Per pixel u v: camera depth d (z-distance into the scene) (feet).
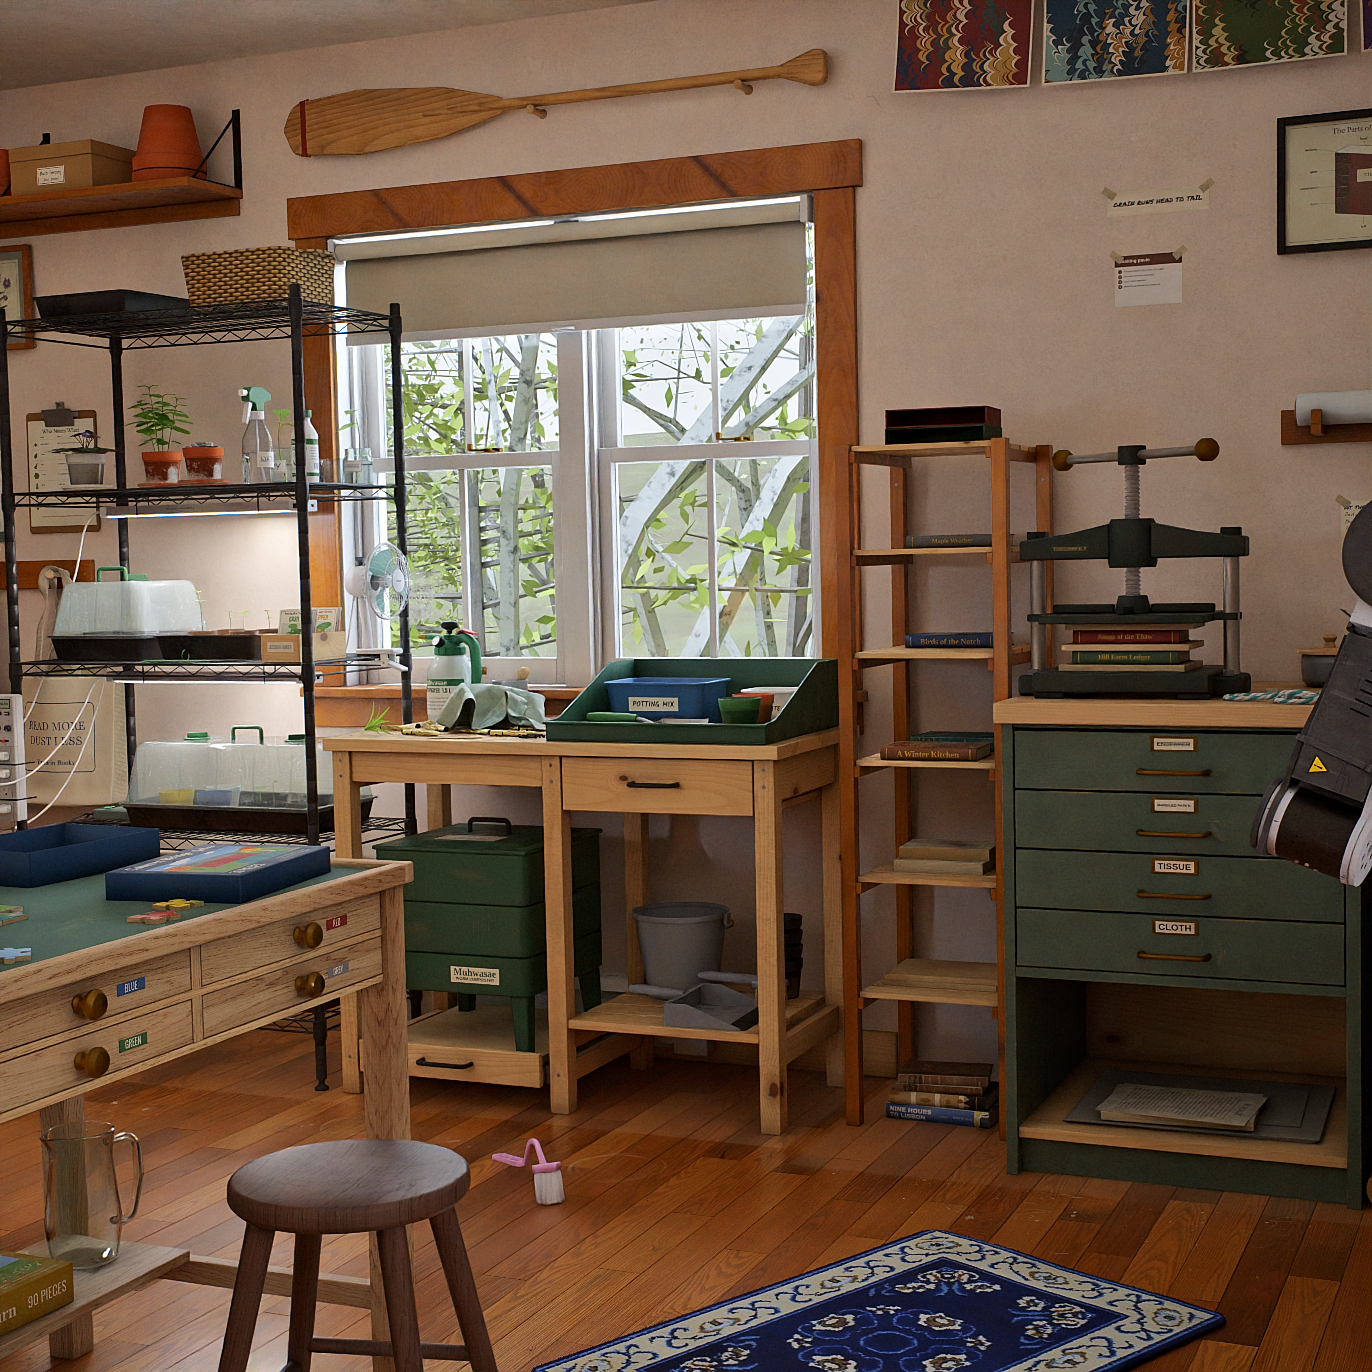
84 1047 7.476
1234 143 13.890
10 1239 12.063
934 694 14.985
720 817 15.726
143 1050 7.782
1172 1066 14.275
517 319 16.168
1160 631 12.733
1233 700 12.354
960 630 14.874
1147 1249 11.463
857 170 14.873
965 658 13.524
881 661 14.249
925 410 13.929
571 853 15.145
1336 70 13.602
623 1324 10.512
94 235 17.682
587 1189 12.754
